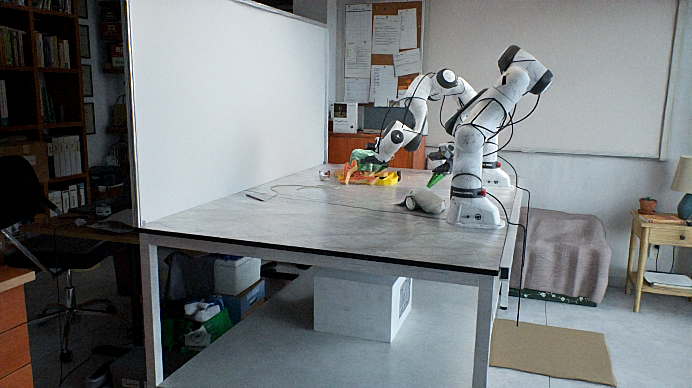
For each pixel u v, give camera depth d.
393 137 2.561
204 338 2.716
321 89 3.573
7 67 3.623
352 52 4.209
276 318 2.704
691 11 3.490
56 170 4.077
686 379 2.655
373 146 2.750
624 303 3.600
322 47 3.533
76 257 2.682
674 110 3.613
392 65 4.102
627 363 2.801
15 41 3.680
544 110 3.840
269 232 1.935
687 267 3.749
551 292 3.567
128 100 1.886
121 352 2.747
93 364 2.693
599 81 3.699
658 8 3.518
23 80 3.863
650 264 3.820
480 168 2.076
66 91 4.263
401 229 2.010
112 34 4.677
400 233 1.954
